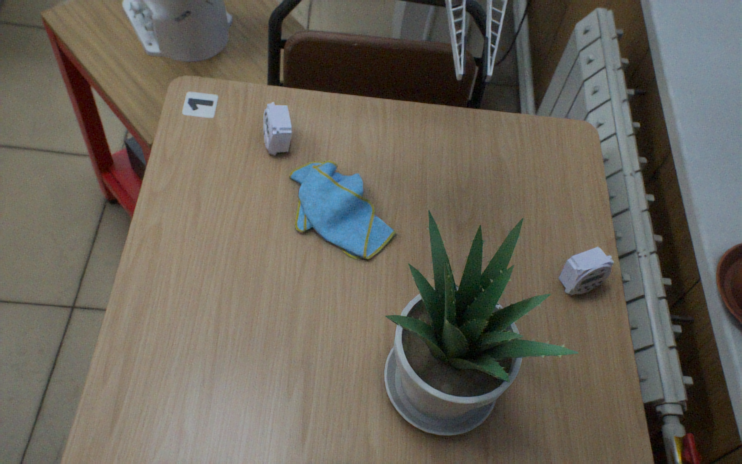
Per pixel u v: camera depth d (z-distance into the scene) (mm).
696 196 1001
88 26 1448
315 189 1059
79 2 1480
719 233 970
